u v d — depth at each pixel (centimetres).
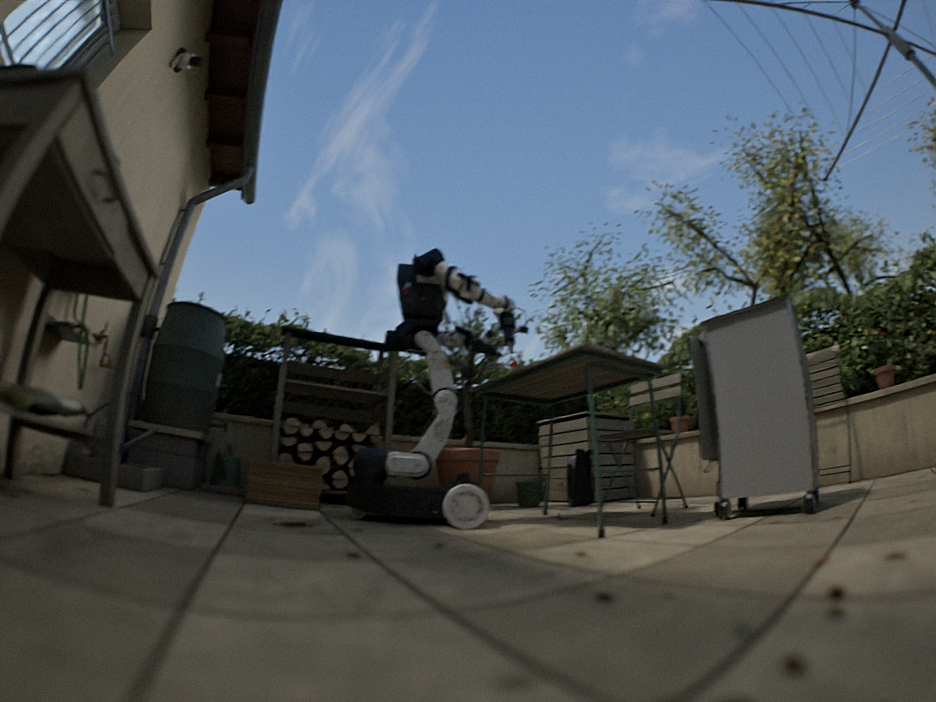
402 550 107.1
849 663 15.5
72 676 14.6
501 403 414.3
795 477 104.7
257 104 219.4
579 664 34.3
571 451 326.7
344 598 58.2
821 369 182.7
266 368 319.4
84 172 50.7
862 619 21.3
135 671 20.3
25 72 28.3
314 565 78.5
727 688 21.6
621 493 315.7
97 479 128.1
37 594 23.5
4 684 8.1
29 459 90.7
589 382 146.7
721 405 139.5
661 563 76.9
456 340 211.1
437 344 204.3
